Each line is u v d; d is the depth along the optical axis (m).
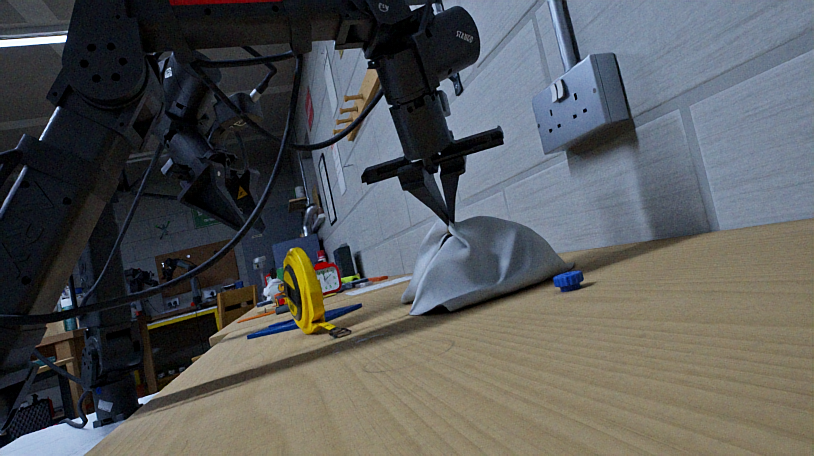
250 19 0.417
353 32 0.485
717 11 0.458
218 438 0.223
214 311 4.924
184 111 0.572
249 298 4.069
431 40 0.465
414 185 0.513
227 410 0.277
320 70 2.706
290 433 0.202
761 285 0.233
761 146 0.443
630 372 0.166
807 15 0.387
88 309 0.369
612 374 0.169
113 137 0.369
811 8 0.384
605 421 0.134
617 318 0.248
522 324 0.299
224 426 0.242
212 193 0.560
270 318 1.167
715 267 0.309
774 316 0.183
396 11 0.451
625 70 0.583
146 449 0.237
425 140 0.490
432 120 0.485
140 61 0.365
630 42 0.567
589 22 0.625
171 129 0.574
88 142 0.360
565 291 0.378
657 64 0.536
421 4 1.053
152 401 0.381
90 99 0.357
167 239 5.784
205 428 0.248
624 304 0.276
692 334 0.188
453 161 0.513
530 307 0.352
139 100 0.374
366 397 0.227
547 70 0.734
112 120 0.370
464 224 0.558
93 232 0.726
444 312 0.451
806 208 0.416
